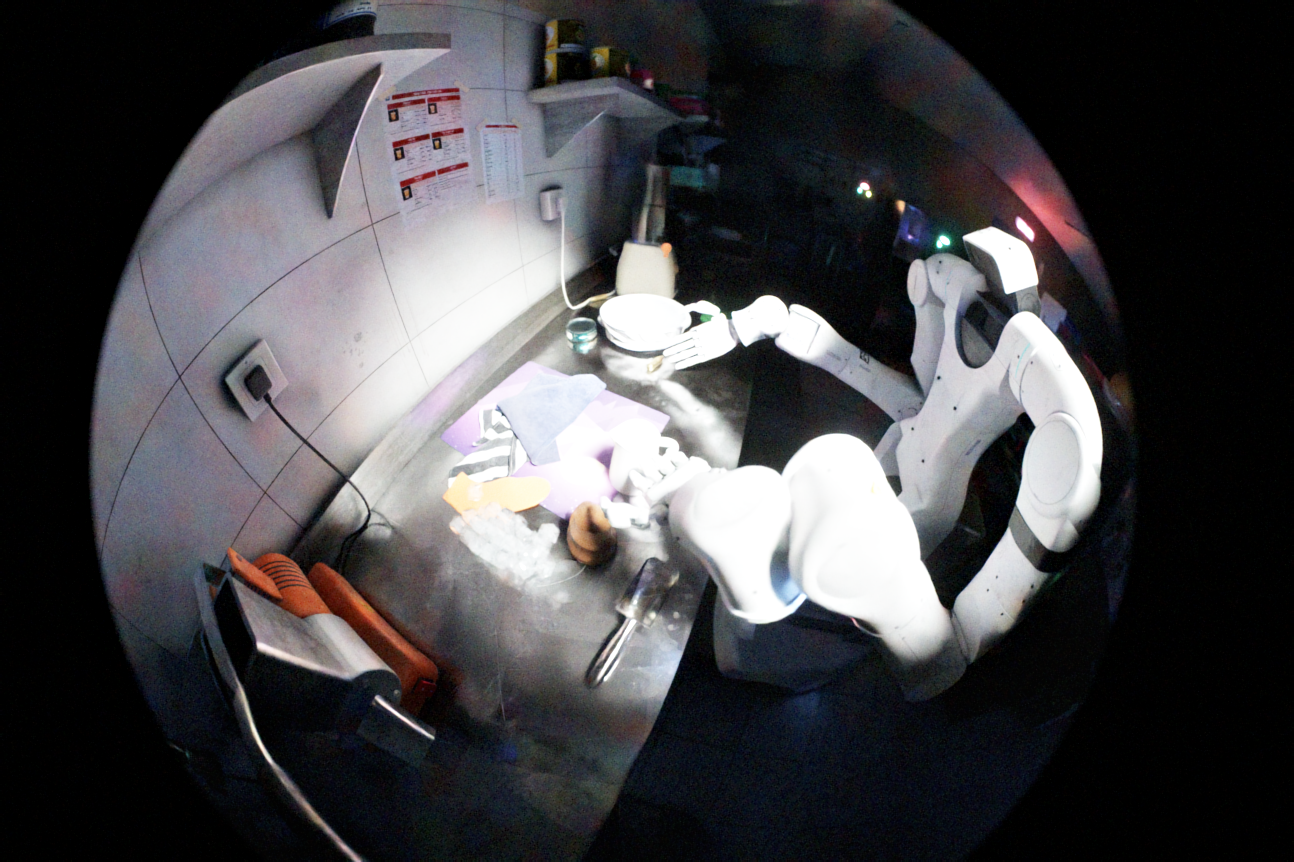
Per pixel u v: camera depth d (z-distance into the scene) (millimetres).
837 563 150
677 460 422
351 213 306
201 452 185
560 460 609
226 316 178
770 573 188
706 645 1089
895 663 194
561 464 606
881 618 167
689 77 1111
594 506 440
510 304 799
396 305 483
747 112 2019
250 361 232
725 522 189
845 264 2629
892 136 1333
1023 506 129
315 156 181
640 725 339
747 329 610
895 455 468
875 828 395
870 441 1742
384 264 419
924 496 343
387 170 316
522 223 700
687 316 834
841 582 155
